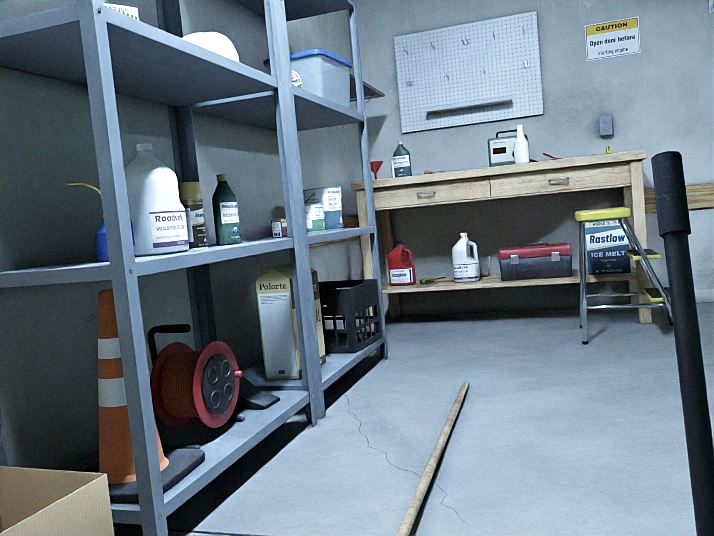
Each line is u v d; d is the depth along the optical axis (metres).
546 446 1.806
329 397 2.513
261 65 2.943
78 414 1.720
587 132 3.888
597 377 2.440
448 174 3.569
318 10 2.960
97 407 1.790
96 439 1.778
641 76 3.768
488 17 3.996
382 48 4.217
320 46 3.710
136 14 1.651
